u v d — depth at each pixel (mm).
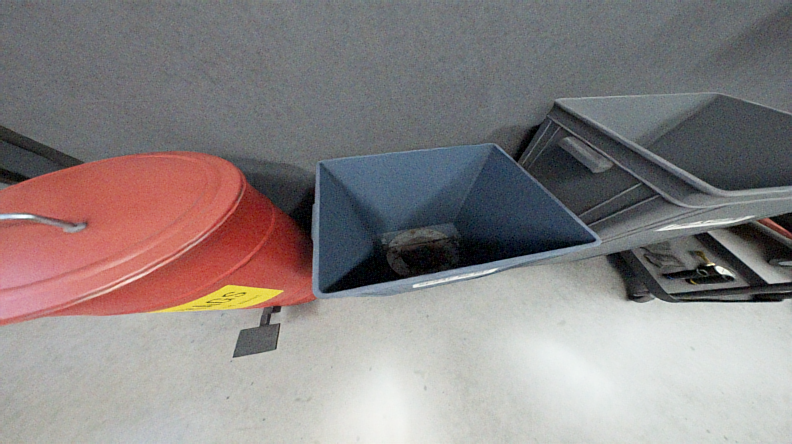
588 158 278
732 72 398
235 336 524
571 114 310
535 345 516
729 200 203
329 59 267
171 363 485
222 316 555
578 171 320
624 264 671
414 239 666
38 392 449
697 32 315
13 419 421
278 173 445
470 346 514
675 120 416
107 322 543
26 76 234
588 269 658
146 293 204
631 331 540
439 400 446
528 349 511
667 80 389
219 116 311
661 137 448
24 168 303
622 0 261
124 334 524
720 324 553
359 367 483
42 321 543
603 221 297
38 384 458
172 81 261
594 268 661
